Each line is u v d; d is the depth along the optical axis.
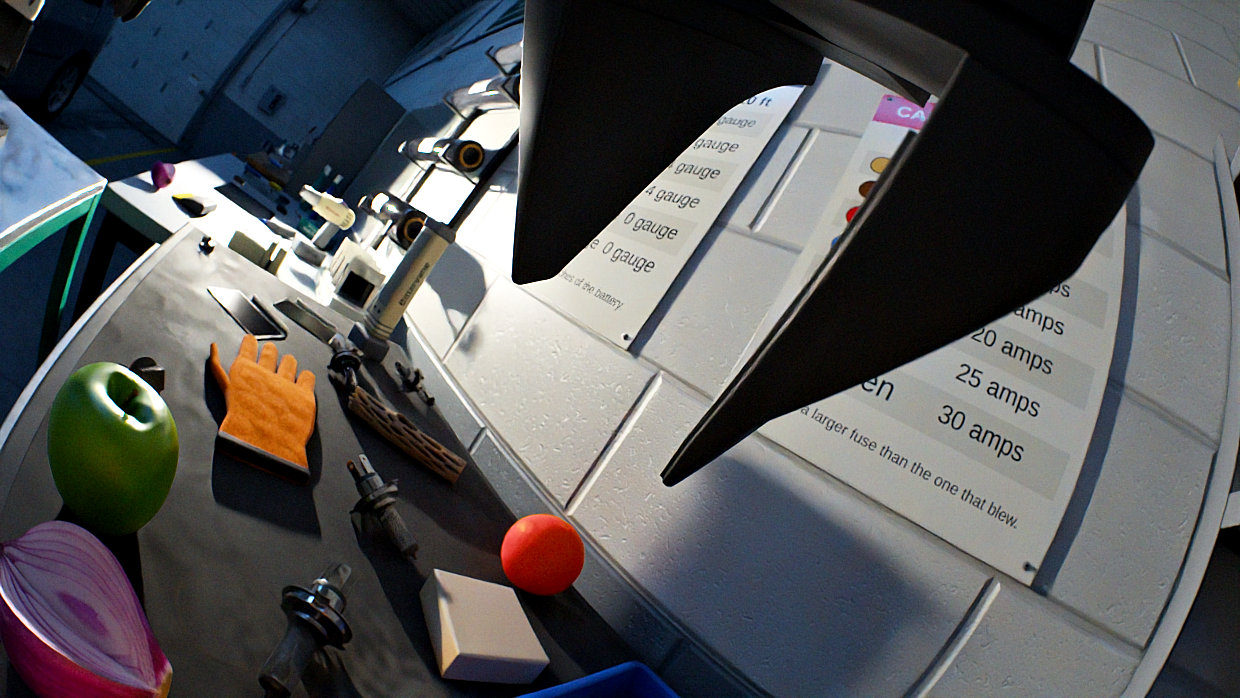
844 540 0.323
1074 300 0.276
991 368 0.307
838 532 0.329
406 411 0.529
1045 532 0.225
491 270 0.774
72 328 0.143
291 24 3.824
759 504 0.376
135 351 0.176
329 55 4.487
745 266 0.498
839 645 0.281
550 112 0.080
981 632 0.223
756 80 0.110
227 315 0.343
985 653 0.211
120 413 0.087
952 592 0.253
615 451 0.479
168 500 0.130
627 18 0.075
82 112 1.246
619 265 0.596
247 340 0.327
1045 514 0.231
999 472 0.270
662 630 0.361
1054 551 0.216
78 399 0.067
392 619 0.203
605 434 0.496
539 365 0.600
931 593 0.263
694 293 0.519
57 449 0.053
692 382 0.469
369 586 0.215
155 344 0.204
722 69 0.100
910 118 0.455
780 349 0.052
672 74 0.092
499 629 0.227
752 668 0.306
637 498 0.440
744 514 0.379
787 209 0.502
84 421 0.067
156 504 0.099
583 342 0.576
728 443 0.063
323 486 0.269
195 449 0.178
